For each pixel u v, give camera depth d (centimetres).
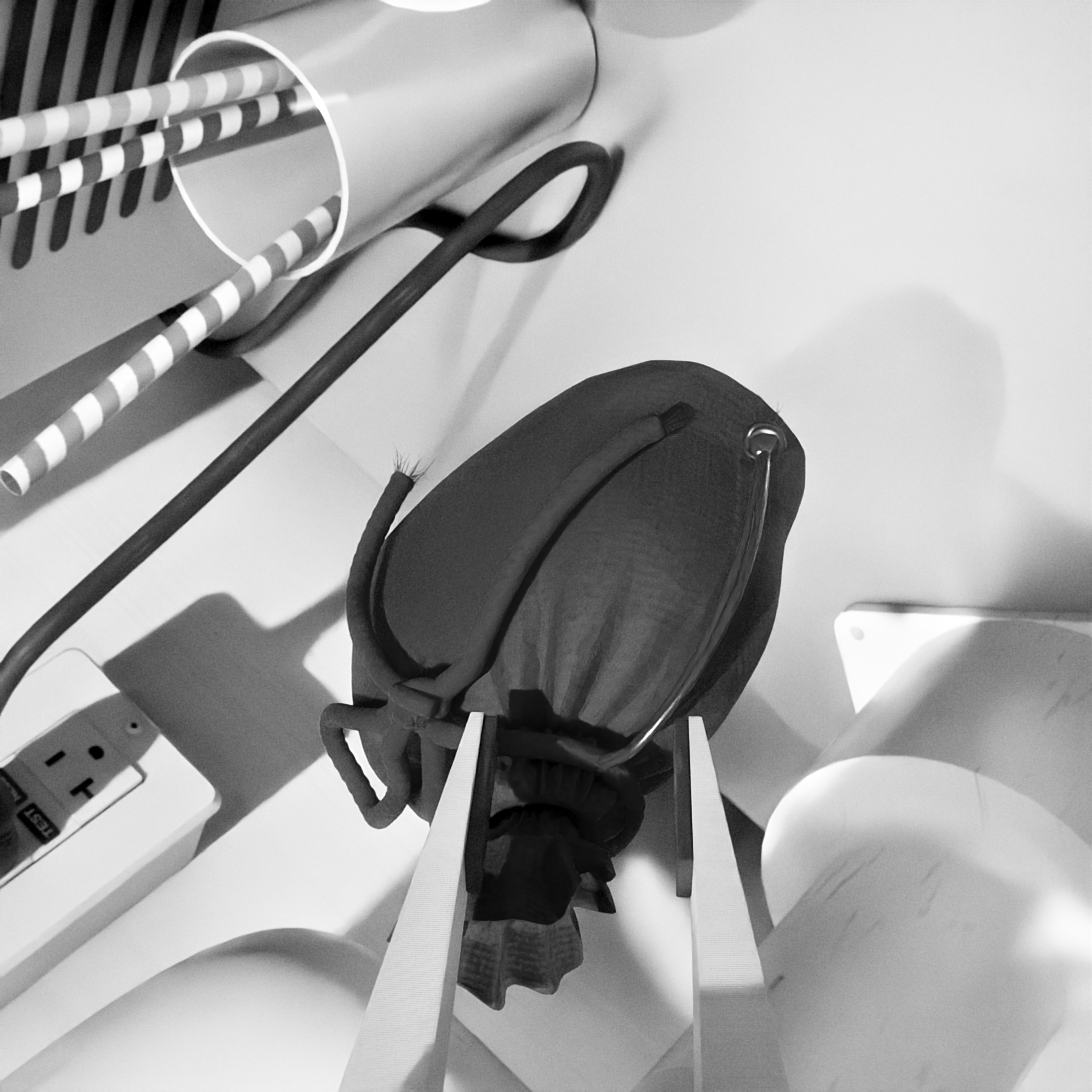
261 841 54.9
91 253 47.1
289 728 58.1
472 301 53.9
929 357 44.0
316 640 60.8
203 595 60.3
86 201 44.9
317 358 60.4
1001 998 37.9
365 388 59.5
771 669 53.5
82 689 51.2
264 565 62.1
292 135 45.1
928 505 46.4
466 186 51.6
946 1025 36.7
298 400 42.3
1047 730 41.1
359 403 60.1
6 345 46.8
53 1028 48.1
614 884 58.5
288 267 41.1
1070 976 40.1
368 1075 17.0
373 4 40.7
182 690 57.5
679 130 45.5
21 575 58.0
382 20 40.3
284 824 55.6
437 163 41.4
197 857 53.7
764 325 47.0
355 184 38.9
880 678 50.0
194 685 57.8
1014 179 39.7
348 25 39.6
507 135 43.7
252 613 60.6
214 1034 29.9
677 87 44.8
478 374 55.5
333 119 38.0
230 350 61.8
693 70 44.2
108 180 44.9
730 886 20.0
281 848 55.0
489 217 43.3
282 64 38.1
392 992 18.2
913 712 43.1
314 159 45.5
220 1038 29.8
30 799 48.1
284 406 42.3
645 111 45.9
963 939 38.4
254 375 67.9
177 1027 29.9
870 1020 36.2
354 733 58.9
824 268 44.8
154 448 63.7
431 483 59.7
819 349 46.2
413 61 40.1
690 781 22.2
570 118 46.6
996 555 45.7
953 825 40.9
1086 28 36.4
